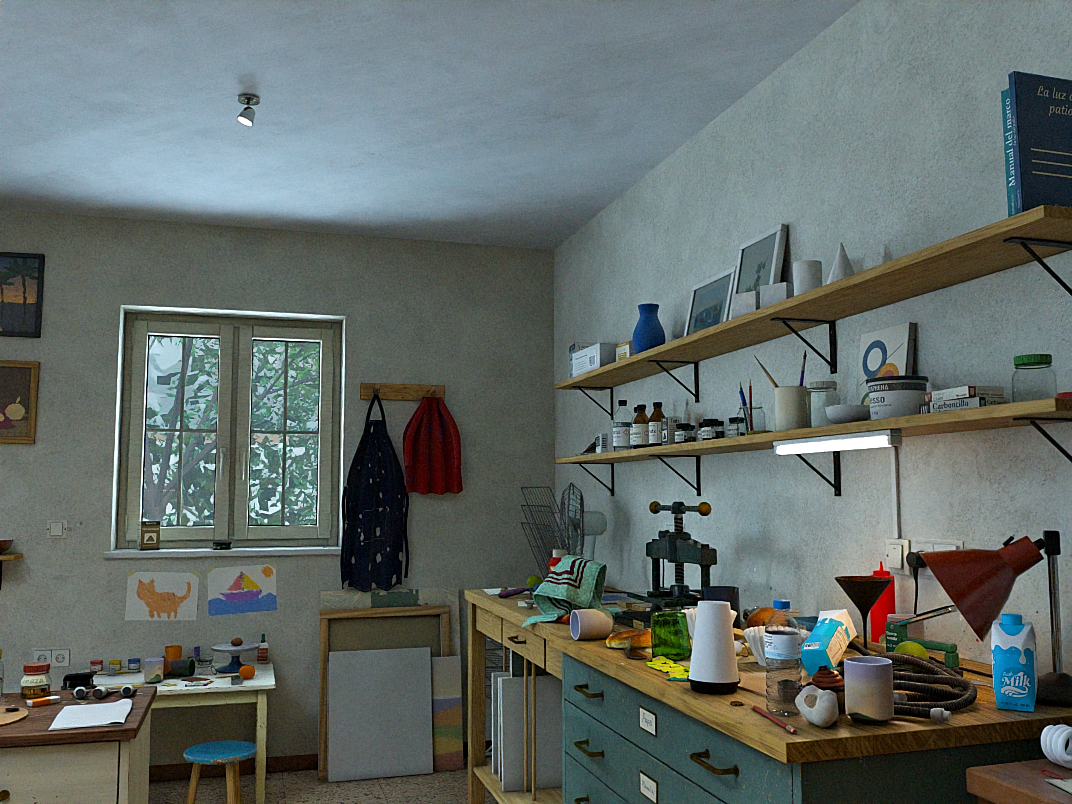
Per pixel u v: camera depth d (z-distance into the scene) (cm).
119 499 427.4
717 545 303.9
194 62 270.5
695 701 157.1
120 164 353.9
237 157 347.5
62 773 176.0
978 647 193.3
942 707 146.4
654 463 353.4
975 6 198.4
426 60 270.2
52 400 407.3
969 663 189.8
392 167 359.0
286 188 383.1
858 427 198.8
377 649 430.3
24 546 398.8
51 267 412.1
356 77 281.1
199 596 417.1
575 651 215.6
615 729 198.8
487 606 345.8
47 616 398.8
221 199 396.9
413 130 322.5
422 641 437.0
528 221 430.8
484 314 467.4
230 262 434.5
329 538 452.7
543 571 463.8
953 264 184.3
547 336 475.9
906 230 218.6
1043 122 162.3
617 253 395.4
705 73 279.0
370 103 300.0
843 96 243.6
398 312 455.0
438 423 447.8
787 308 228.1
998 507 189.2
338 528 454.2
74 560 403.9
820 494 249.3
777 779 137.6
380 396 446.9
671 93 293.0
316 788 396.5
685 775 166.5
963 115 201.3
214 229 433.8
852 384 237.1
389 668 423.5
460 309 464.1
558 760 344.5
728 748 151.9
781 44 260.7
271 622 424.9
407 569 439.5
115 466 416.6
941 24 208.5
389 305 454.1
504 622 332.9
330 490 452.9
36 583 398.8
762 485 278.0
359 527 433.4
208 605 417.7
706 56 268.0
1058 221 154.9
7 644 393.4
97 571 406.1
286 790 393.6
